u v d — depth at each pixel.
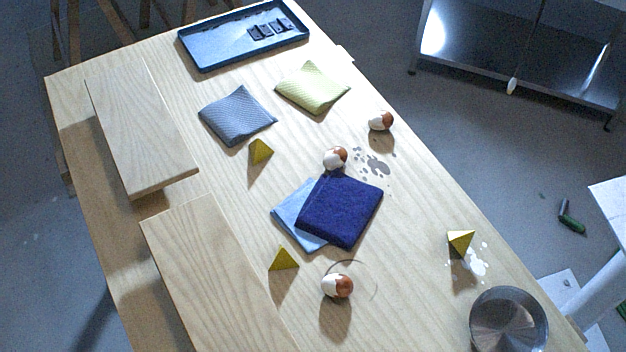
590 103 2.073
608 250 1.778
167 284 0.825
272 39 1.298
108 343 1.550
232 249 0.868
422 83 2.286
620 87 2.341
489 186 1.952
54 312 1.601
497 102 2.231
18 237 1.767
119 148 0.993
